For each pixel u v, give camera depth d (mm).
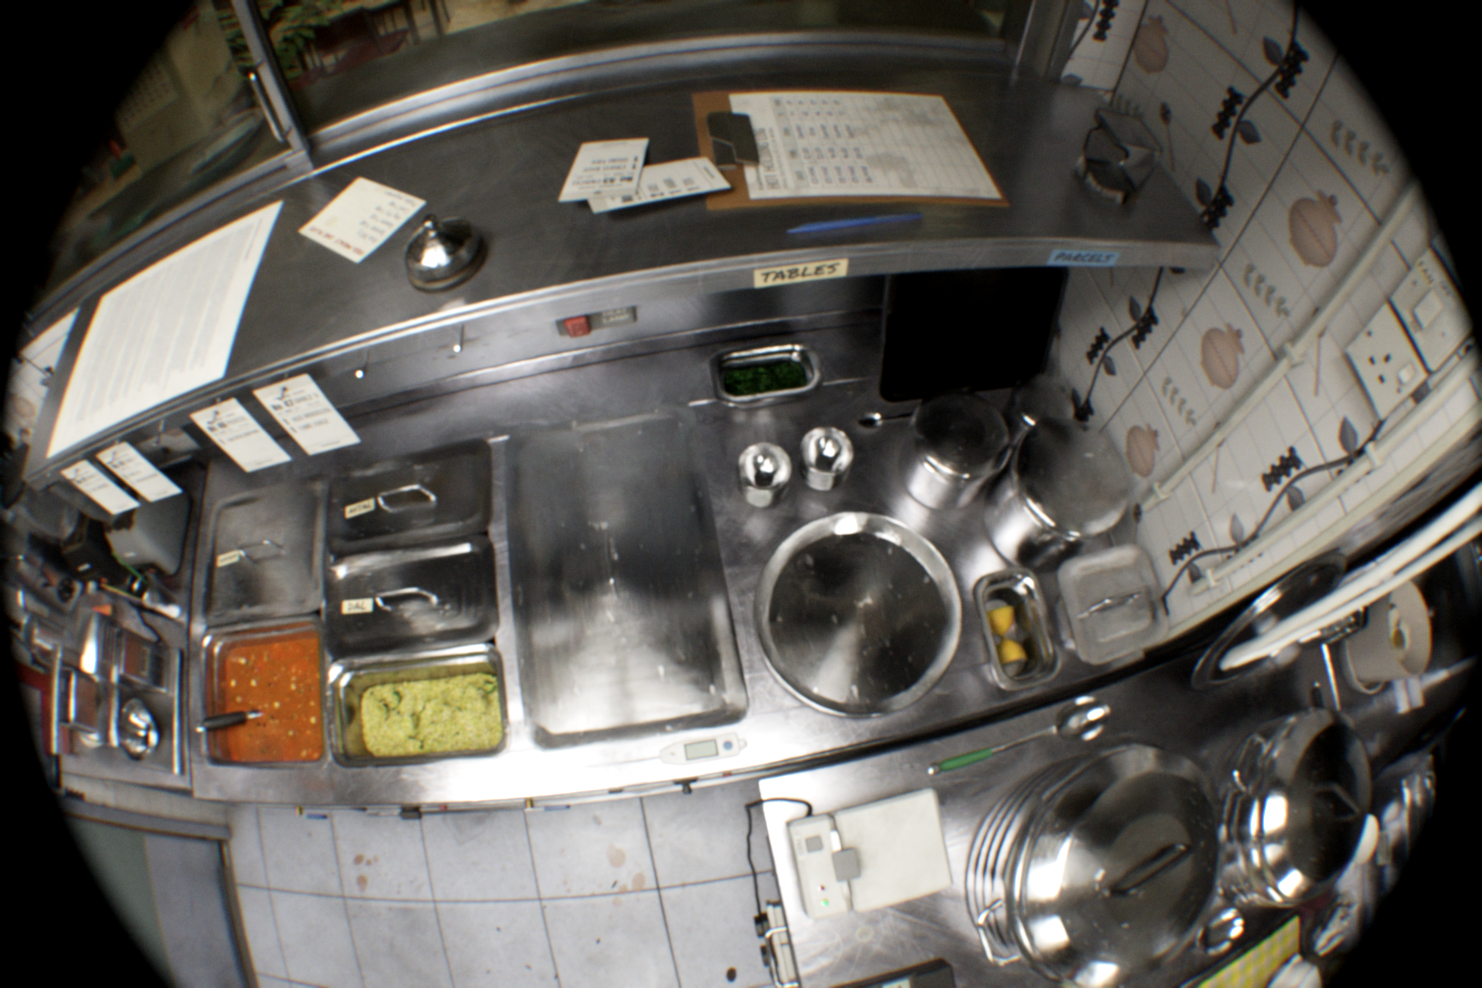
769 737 936
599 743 926
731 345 1206
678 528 1066
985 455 978
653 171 644
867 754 1645
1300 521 633
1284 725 787
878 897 757
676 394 1162
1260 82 505
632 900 1618
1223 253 702
